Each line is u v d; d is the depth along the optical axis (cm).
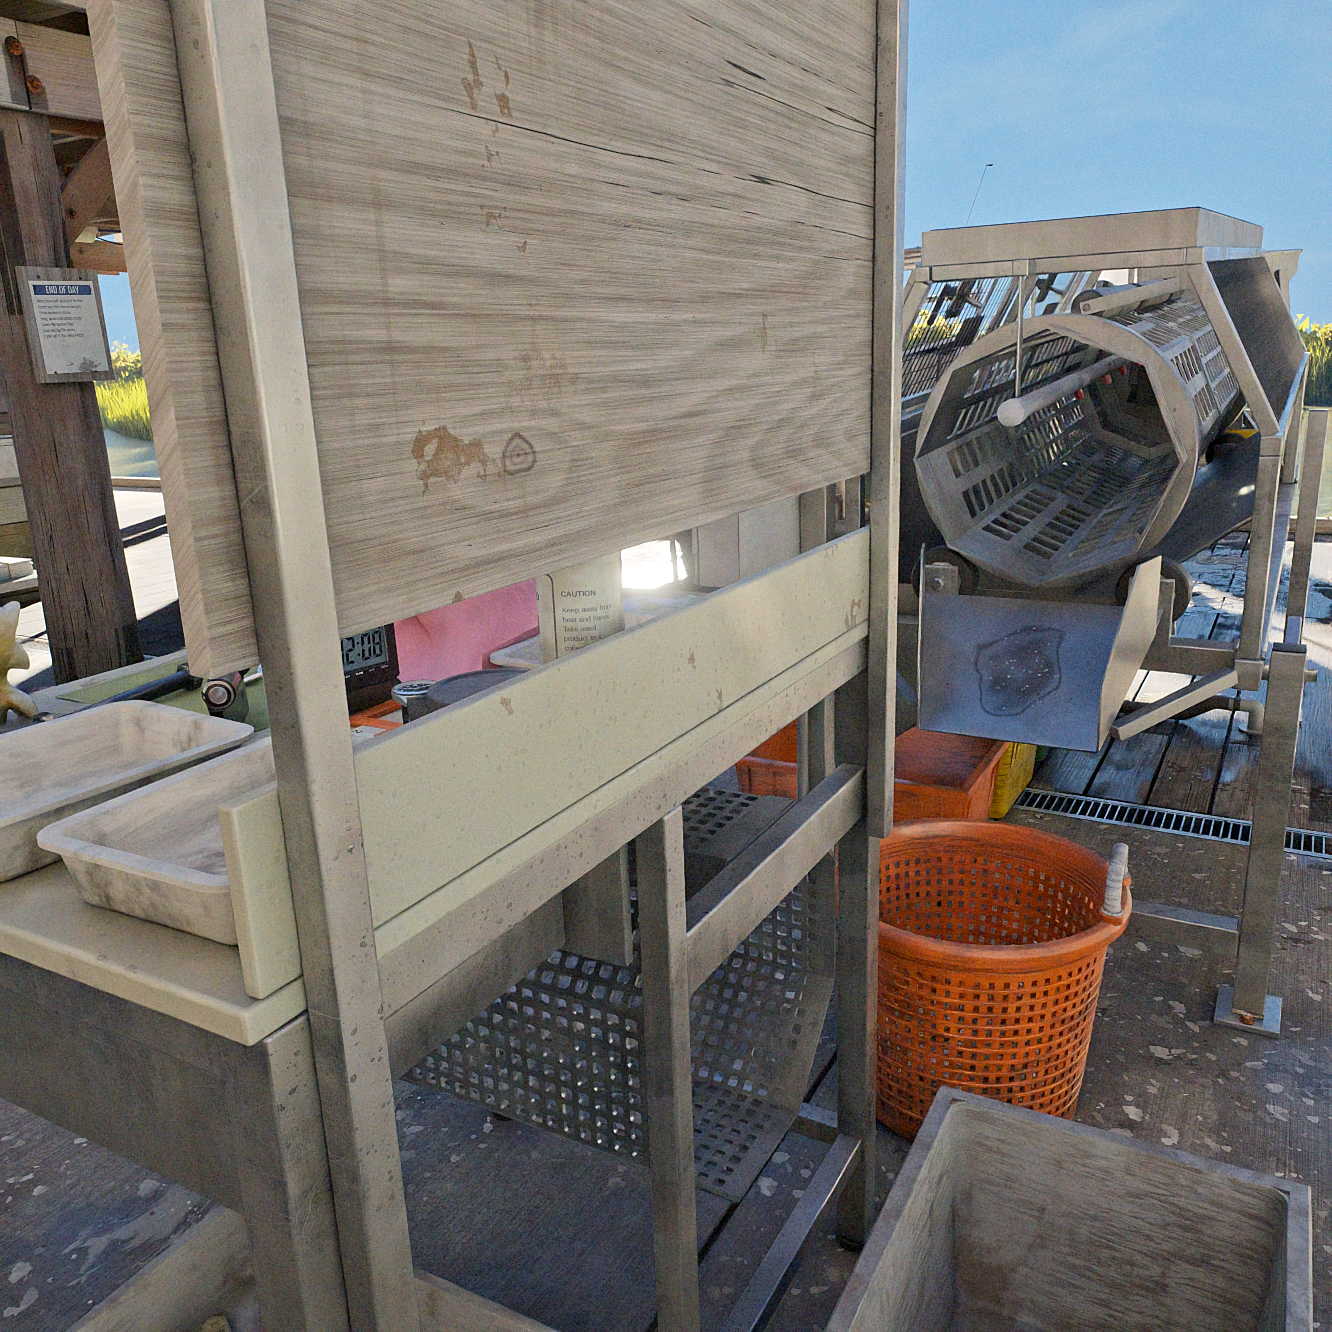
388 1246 59.9
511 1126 175.2
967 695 189.2
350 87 52.7
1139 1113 172.9
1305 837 266.9
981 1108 134.6
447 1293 109.4
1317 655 410.5
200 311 47.0
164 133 44.7
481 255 62.0
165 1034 59.4
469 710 65.1
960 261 182.6
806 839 115.9
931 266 186.3
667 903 90.5
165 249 45.3
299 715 51.0
